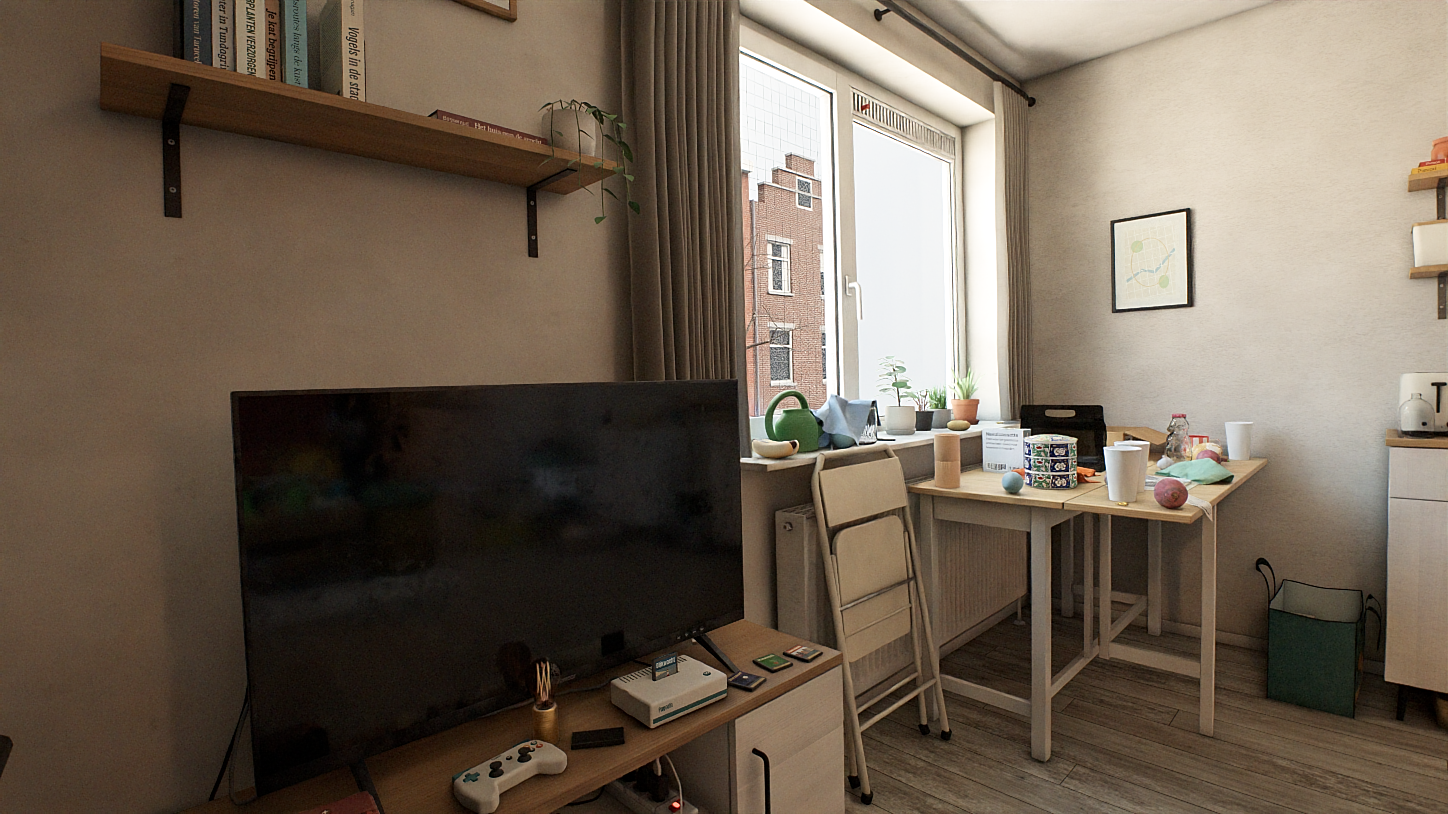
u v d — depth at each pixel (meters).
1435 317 2.110
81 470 0.886
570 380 1.421
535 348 1.364
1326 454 2.327
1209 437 2.490
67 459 0.875
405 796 0.935
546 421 1.140
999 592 2.610
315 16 1.080
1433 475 1.834
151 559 0.938
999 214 2.723
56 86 0.863
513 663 1.097
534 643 1.124
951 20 2.493
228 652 1.002
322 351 1.094
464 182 1.259
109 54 0.757
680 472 1.348
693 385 1.372
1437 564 1.833
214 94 0.869
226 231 1.000
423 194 1.206
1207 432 2.587
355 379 1.129
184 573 0.965
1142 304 2.724
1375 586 2.241
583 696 1.236
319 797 0.933
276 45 0.928
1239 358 2.503
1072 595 2.916
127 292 0.919
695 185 1.536
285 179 1.054
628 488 1.259
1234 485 1.935
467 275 1.265
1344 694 1.973
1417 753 1.761
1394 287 2.179
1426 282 2.122
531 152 1.144
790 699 1.290
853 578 1.807
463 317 1.260
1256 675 2.279
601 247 1.474
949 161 2.961
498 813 0.895
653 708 1.106
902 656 2.109
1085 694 2.202
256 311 1.029
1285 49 2.355
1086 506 1.694
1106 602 2.097
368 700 0.942
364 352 1.139
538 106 1.365
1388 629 1.912
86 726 0.886
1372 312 2.223
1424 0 2.084
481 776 0.942
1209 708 1.903
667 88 1.497
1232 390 2.523
